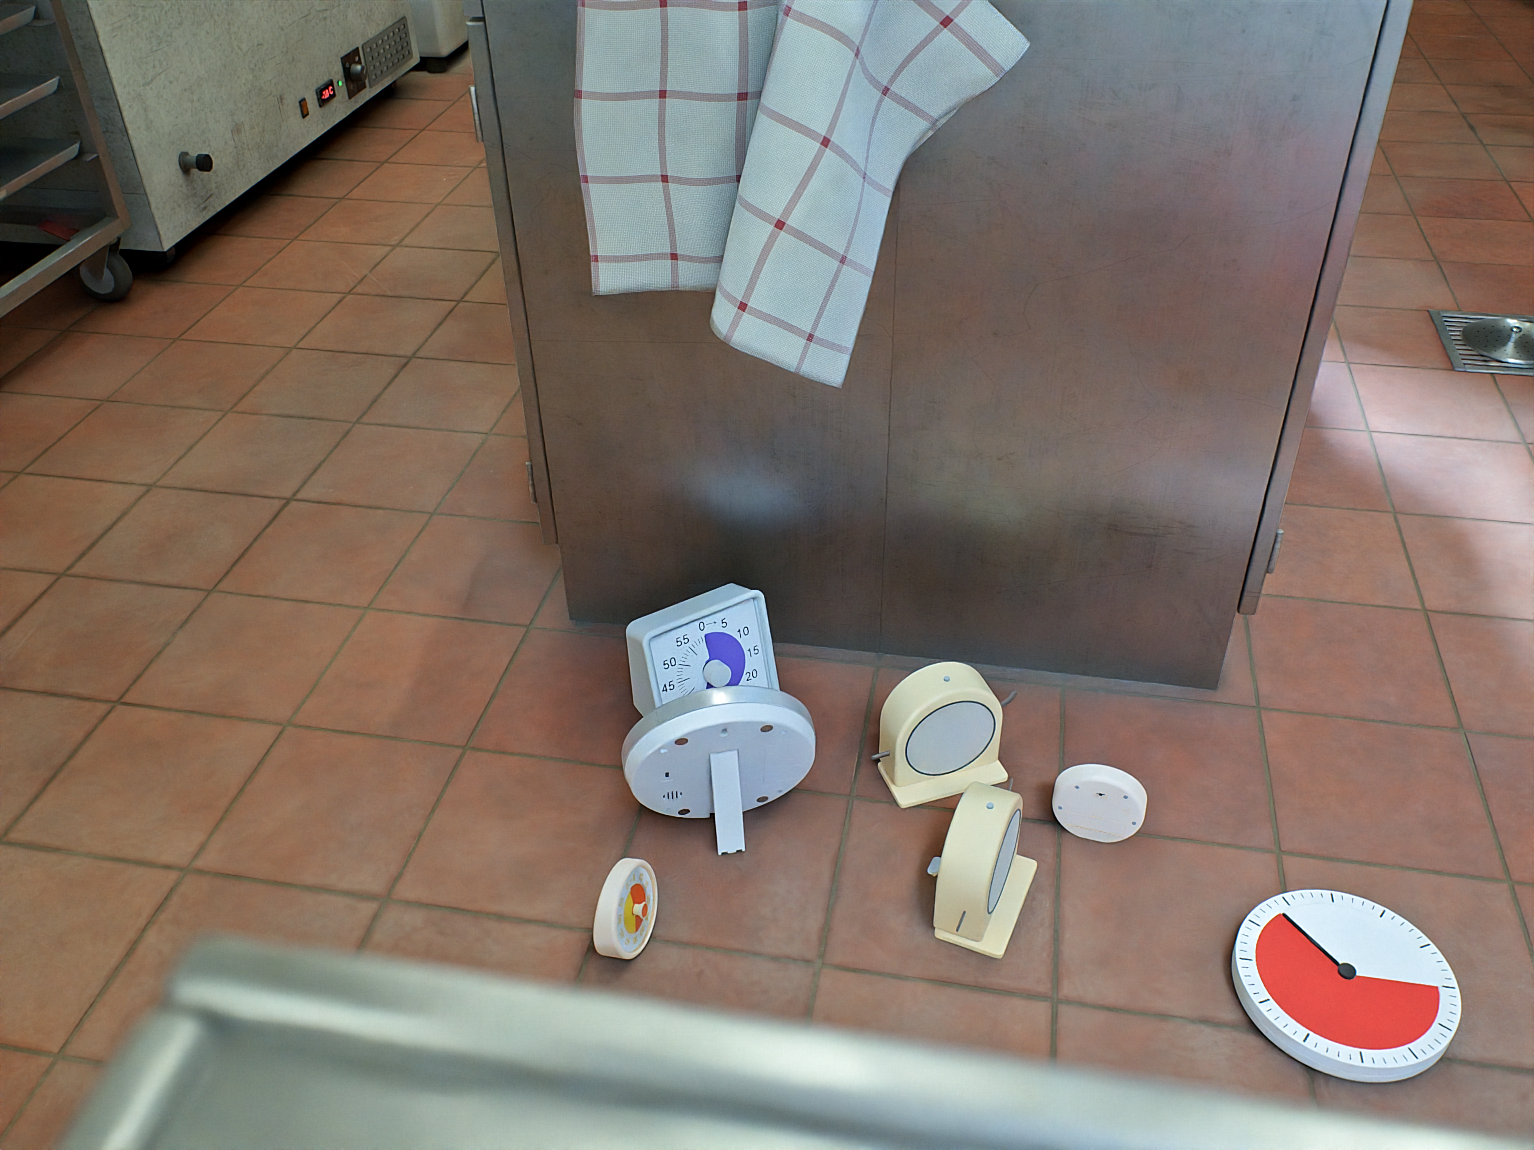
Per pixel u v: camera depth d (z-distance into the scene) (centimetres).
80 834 129.2
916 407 128.6
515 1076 12.6
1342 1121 11.7
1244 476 126.2
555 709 141.9
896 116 109.7
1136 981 113.3
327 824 129.5
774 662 139.0
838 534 139.4
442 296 223.8
